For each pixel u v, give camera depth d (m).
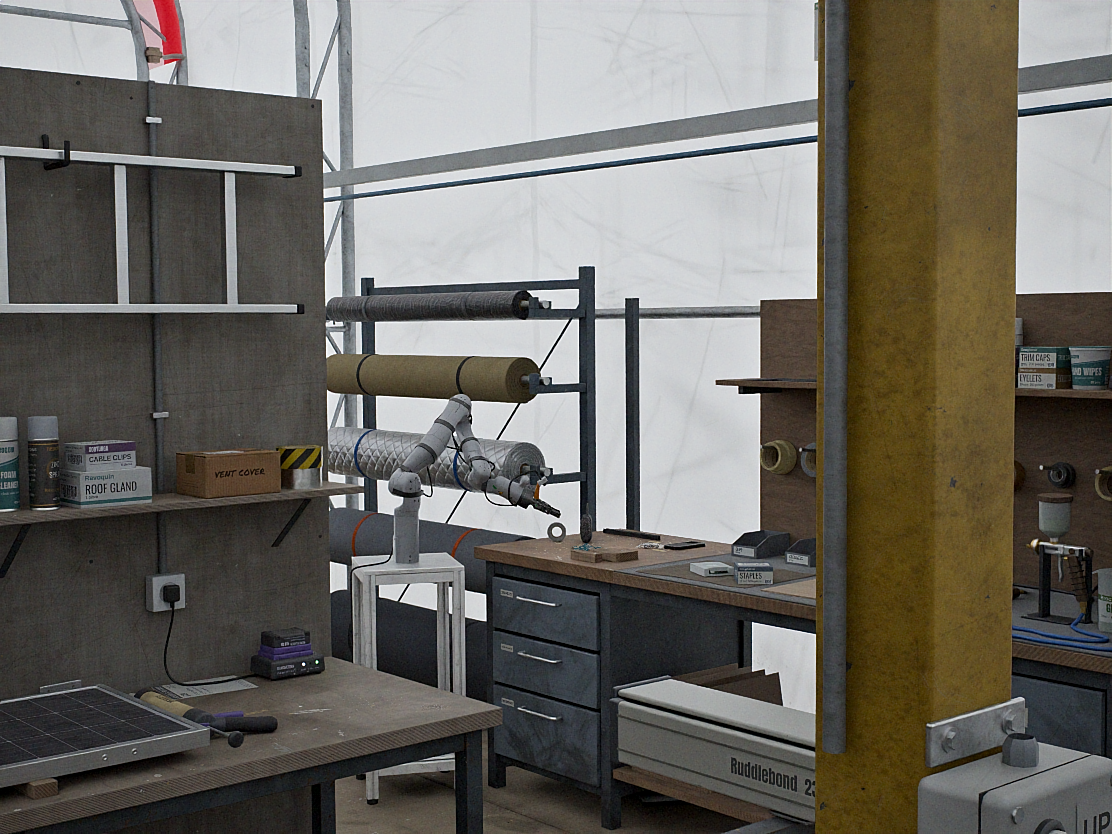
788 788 2.427
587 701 5.249
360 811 5.434
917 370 1.011
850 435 1.056
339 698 3.536
